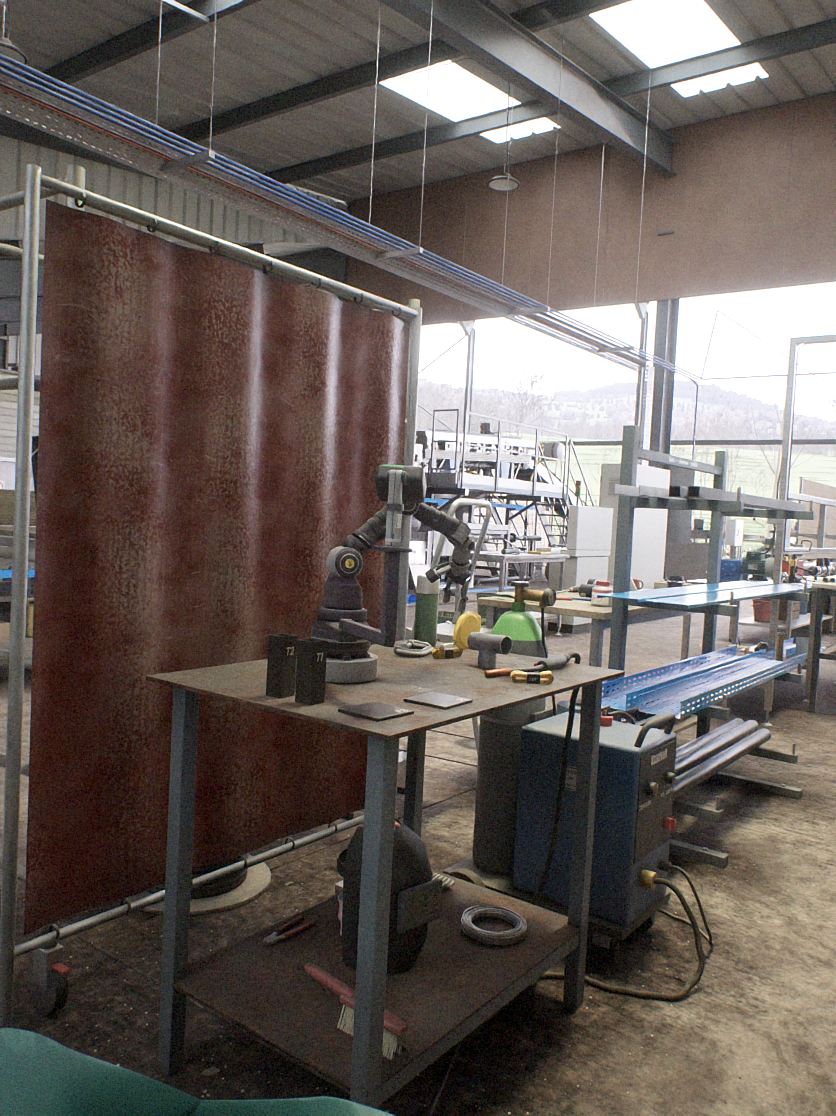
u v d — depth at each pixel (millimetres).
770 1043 2122
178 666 2027
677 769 3608
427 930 2008
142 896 2695
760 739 4205
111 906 2653
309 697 1655
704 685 3640
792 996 2343
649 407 11393
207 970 1930
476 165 13447
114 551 1864
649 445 12100
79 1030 2028
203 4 8375
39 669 1749
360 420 2479
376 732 1480
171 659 2011
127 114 4759
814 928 2755
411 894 1906
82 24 8875
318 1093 1853
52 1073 859
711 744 3992
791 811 3906
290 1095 1842
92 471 1809
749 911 2854
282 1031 1720
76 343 1769
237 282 2081
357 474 2486
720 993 2339
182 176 5537
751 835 3570
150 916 2604
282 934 2110
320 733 2423
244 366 2112
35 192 1662
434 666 2154
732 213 11394
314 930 2139
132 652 1912
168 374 1954
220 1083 1869
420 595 2455
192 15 8189
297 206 6230
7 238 10677
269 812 2290
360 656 1935
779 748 5040
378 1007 1556
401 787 3860
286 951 2030
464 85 10433
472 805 3759
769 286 11122
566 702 3812
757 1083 1965
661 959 2506
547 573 16144
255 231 13883
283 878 2918
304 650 1662
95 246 1778
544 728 2590
